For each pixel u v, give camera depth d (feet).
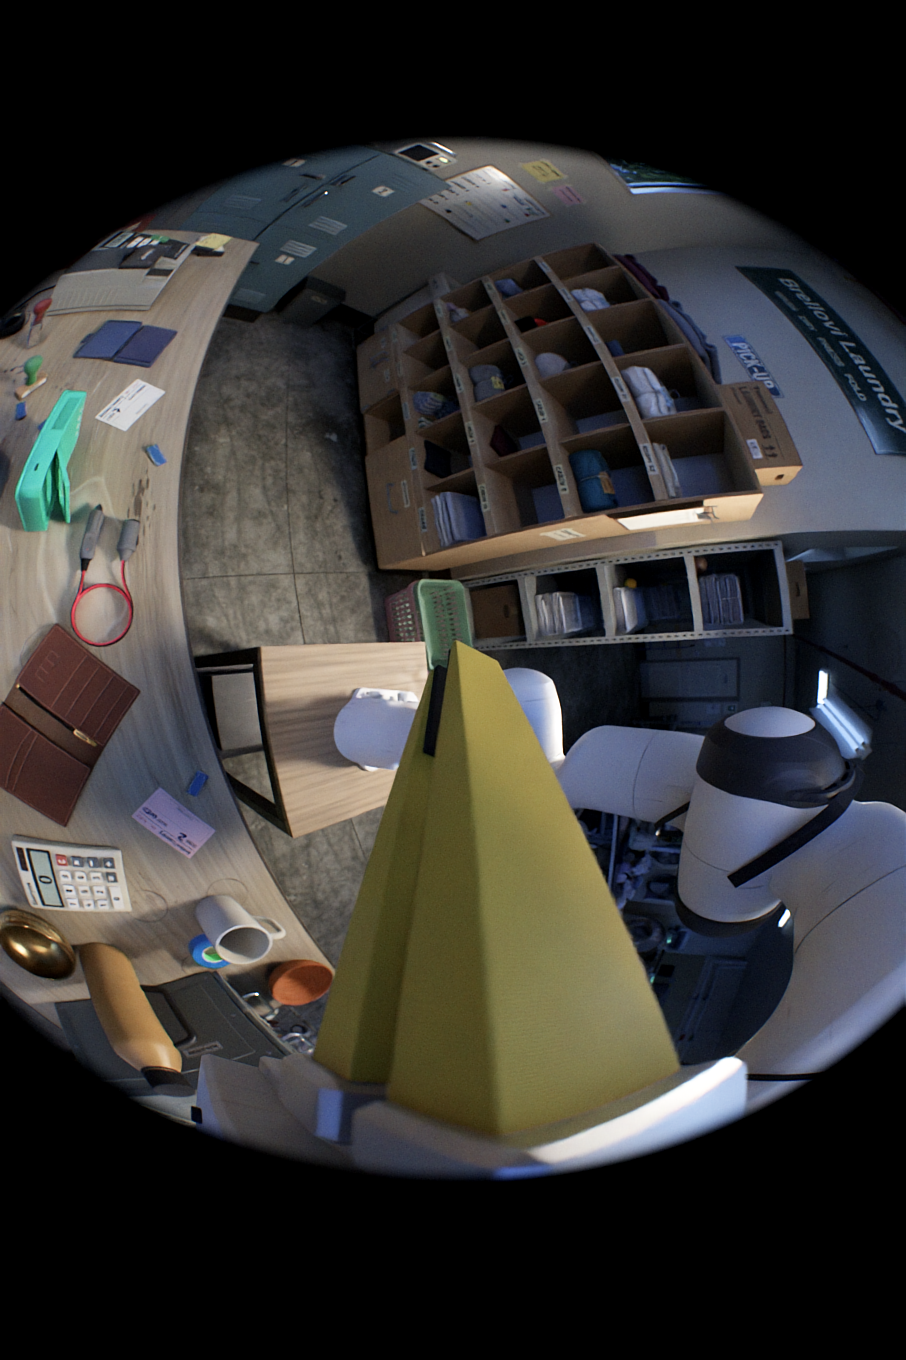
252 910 1.244
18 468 0.499
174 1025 0.447
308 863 4.513
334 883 4.788
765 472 2.571
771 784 0.484
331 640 5.226
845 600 8.314
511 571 6.432
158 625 1.129
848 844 0.310
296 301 3.373
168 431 1.030
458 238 2.446
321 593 5.104
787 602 3.769
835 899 0.238
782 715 0.560
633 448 3.650
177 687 1.186
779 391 2.497
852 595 7.614
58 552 0.761
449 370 4.173
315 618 5.020
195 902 1.043
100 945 0.563
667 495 3.197
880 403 1.310
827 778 0.418
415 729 0.224
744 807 0.526
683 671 21.303
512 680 1.478
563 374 3.236
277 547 4.524
